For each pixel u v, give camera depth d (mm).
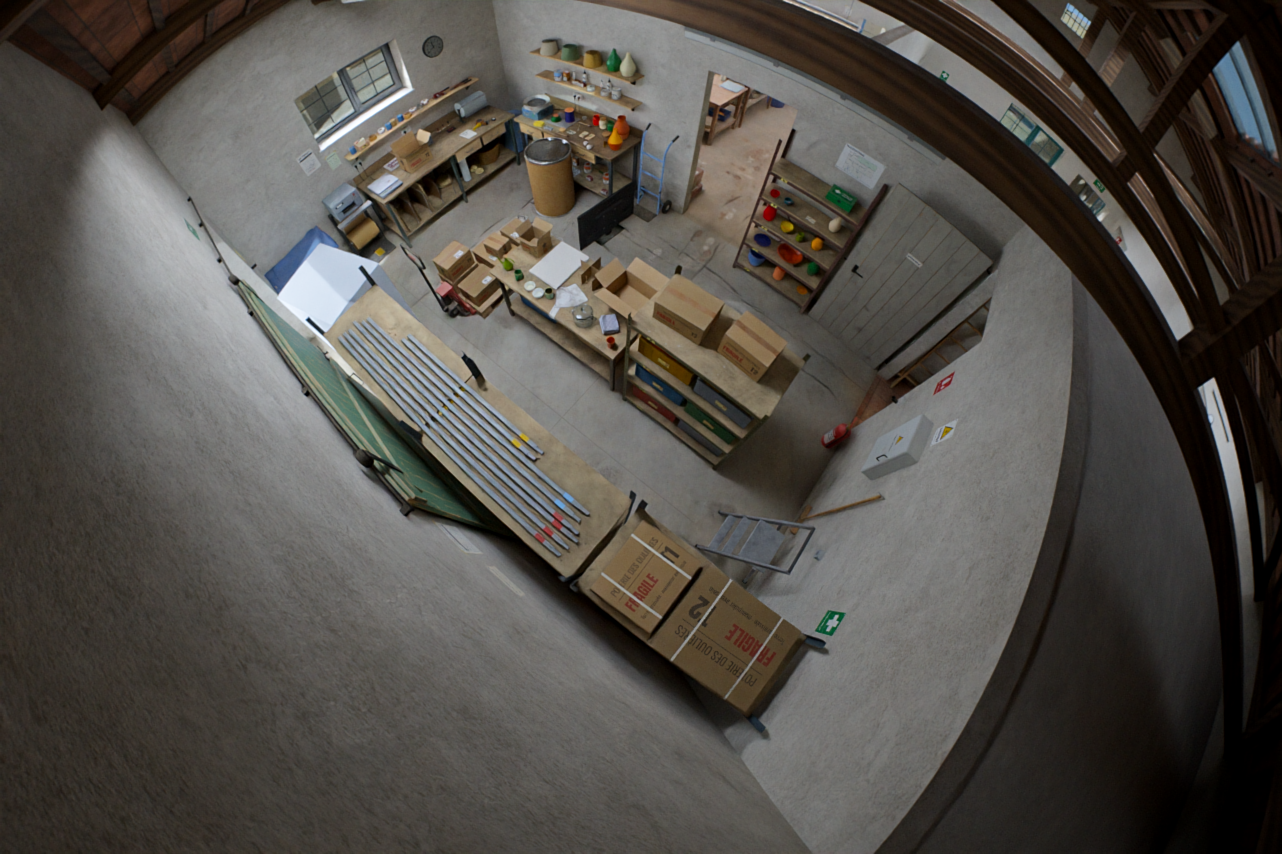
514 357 4468
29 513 114
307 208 3912
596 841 494
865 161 2959
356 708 430
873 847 705
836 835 861
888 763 951
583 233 4635
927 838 692
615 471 4094
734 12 1072
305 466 1006
